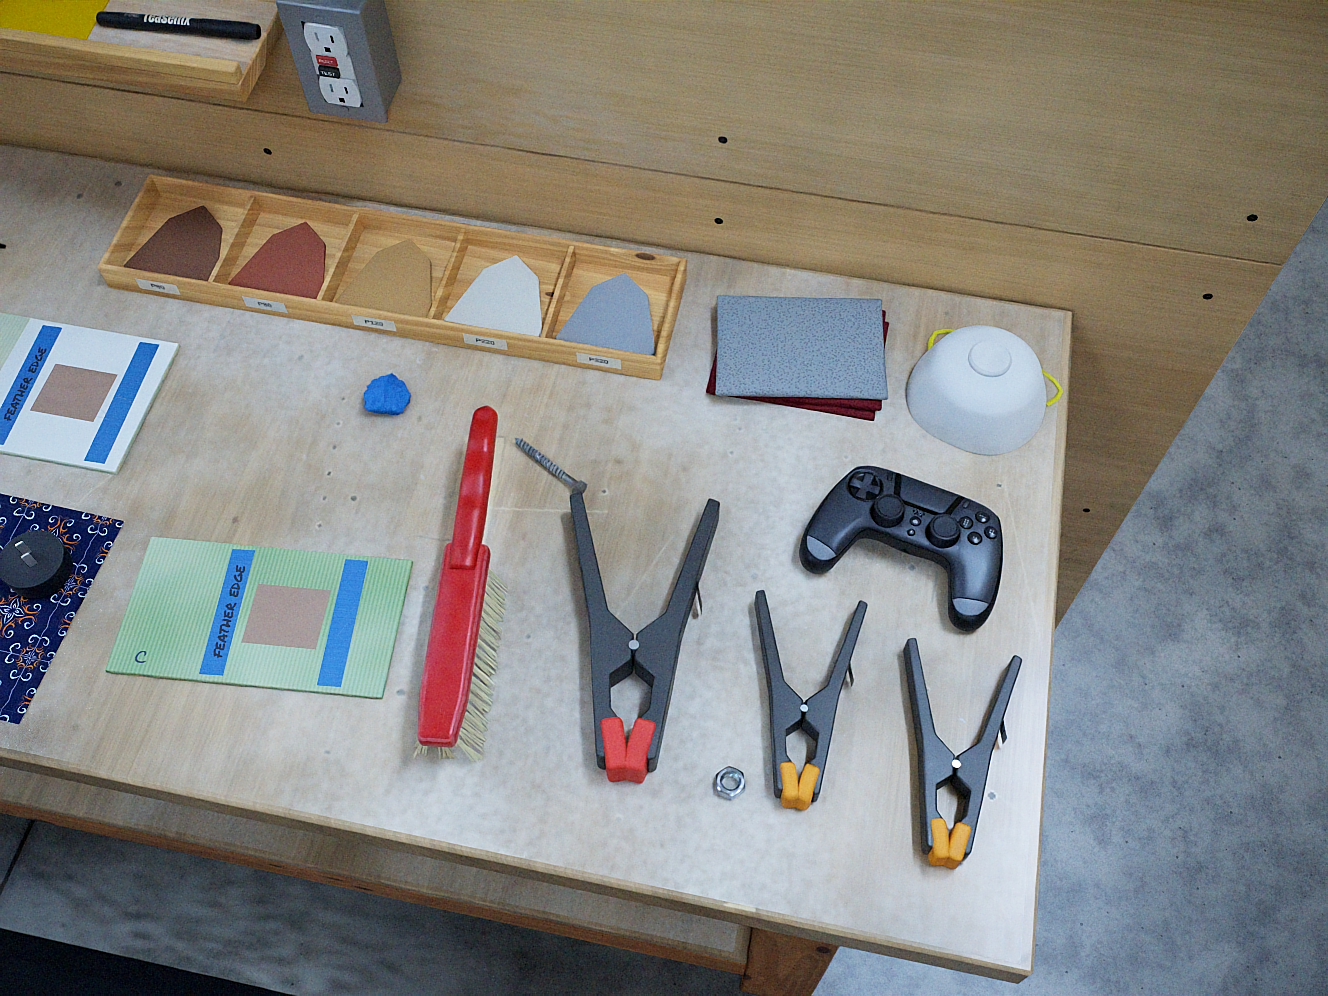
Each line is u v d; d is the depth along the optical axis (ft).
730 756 3.171
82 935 5.635
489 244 3.962
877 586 3.404
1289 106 3.119
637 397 3.715
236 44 3.420
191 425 3.674
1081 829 5.847
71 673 3.291
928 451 3.616
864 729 3.204
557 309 3.808
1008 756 3.167
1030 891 3.002
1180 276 3.678
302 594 3.379
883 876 3.021
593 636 3.223
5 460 3.618
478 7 3.377
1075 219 3.575
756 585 3.407
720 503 3.535
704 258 3.977
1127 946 5.588
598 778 3.144
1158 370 4.044
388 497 3.550
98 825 5.320
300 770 3.159
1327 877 5.732
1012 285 3.853
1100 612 6.393
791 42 3.264
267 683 3.257
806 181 3.665
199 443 3.643
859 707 3.233
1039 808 3.101
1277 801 5.907
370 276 3.902
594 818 3.094
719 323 3.762
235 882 5.747
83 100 4.012
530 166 3.847
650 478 3.576
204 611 3.360
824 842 3.062
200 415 3.691
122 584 3.419
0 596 3.394
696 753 3.174
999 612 3.364
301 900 5.706
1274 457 6.845
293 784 3.141
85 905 5.700
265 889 5.731
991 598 3.282
